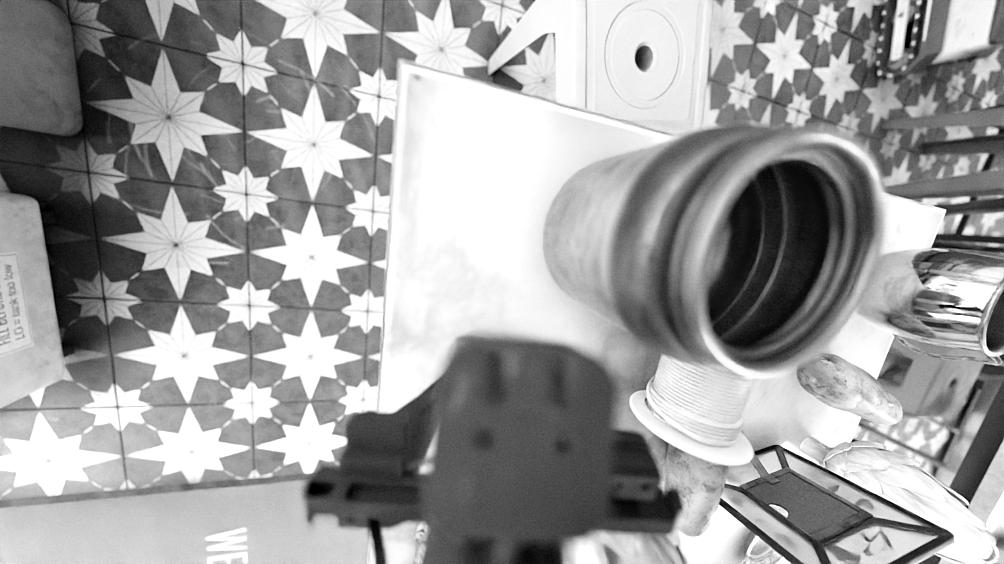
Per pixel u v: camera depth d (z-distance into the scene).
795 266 0.169
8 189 0.661
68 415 0.780
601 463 0.076
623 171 0.153
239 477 0.928
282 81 0.742
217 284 0.801
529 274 0.230
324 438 0.970
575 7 0.466
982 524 0.261
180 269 0.773
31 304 0.630
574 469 0.075
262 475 0.945
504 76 0.870
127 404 0.808
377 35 0.771
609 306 0.155
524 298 0.234
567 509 0.074
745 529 0.388
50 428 0.776
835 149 0.116
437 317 0.219
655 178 0.127
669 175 0.123
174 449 0.863
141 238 0.739
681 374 0.225
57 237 0.699
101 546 0.865
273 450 0.936
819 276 0.144
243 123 0.741
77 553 0.853
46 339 0.660
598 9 0.474
